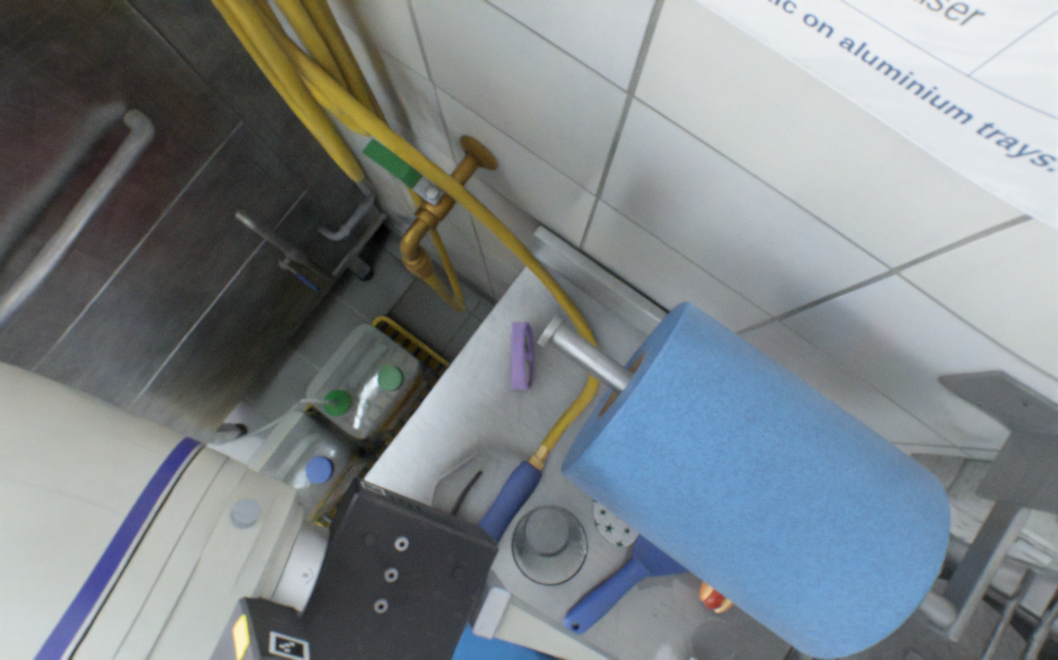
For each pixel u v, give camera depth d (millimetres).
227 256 1053
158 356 1054
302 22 453
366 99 595
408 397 1415
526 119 496
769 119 307
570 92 413
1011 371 356
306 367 1684
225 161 897
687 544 347
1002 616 547
